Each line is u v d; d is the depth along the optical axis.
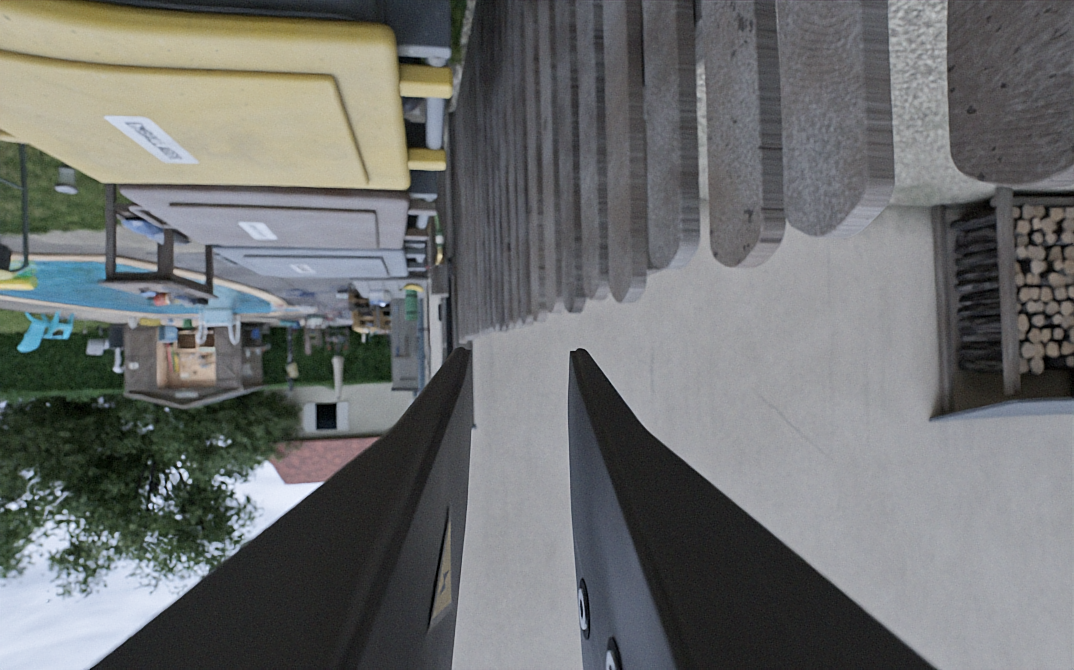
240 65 0.599
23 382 18.239
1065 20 0.223
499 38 1.439
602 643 0.069
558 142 0.960
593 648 0.075
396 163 0.911
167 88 0.617
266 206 1.137
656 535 0.054
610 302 4.409
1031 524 5.171
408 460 0.065
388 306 9.979
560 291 0.953
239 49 0.568
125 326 15.901
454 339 2.826
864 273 4.882
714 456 4.549
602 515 0.068
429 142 0.925
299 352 19.942
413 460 0.065
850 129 0.321
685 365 4.522
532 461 4.245
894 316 4.933
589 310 4.372
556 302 0.954
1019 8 0.236
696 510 0.057
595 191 0.745
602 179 0.739
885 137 0.312
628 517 0.057
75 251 6.004
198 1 0.574
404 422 0.073
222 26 0.553
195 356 18.656
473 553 4.136
